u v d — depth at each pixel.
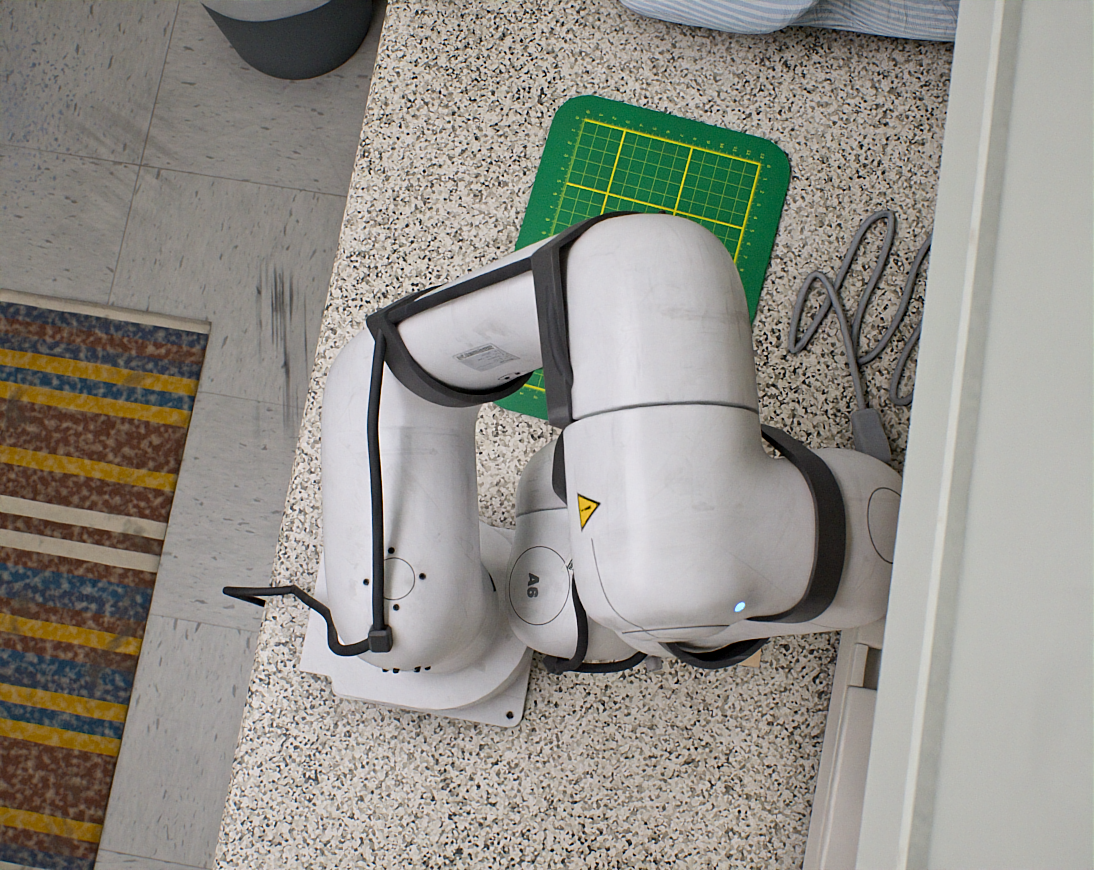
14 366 1.940
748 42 1.042
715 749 0.943
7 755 1.838
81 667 1.859
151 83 2.024
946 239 0.454
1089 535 0.297
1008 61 0.429
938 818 0.380
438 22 1.048
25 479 1.909
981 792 0.345
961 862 0.352
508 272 0.591
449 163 1.026
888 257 1.008
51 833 1.818
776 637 0.957
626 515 0.537
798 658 0.954
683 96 1.034
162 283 1.965
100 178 1.997
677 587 0.530
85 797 1.826
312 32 1.876
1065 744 0.291
